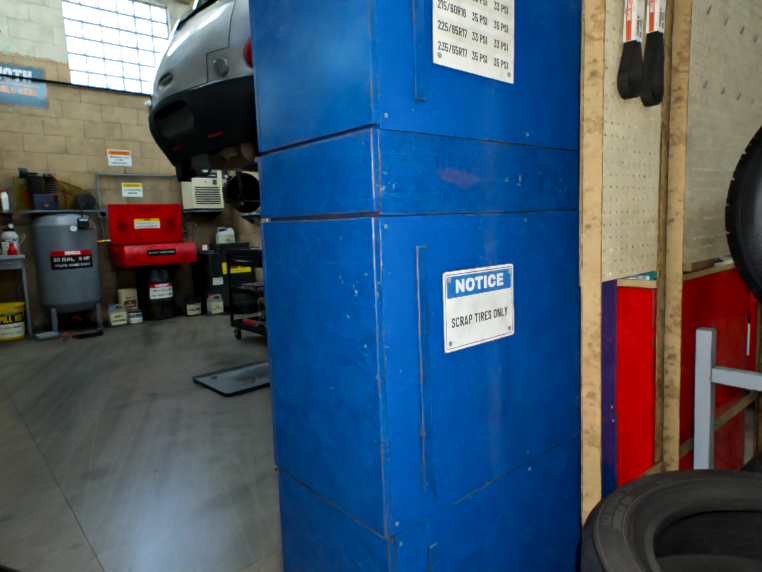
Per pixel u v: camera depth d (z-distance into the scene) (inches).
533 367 42.89
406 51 31.82
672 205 48.41
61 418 125.31
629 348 53.24
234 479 91.28
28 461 102.61
